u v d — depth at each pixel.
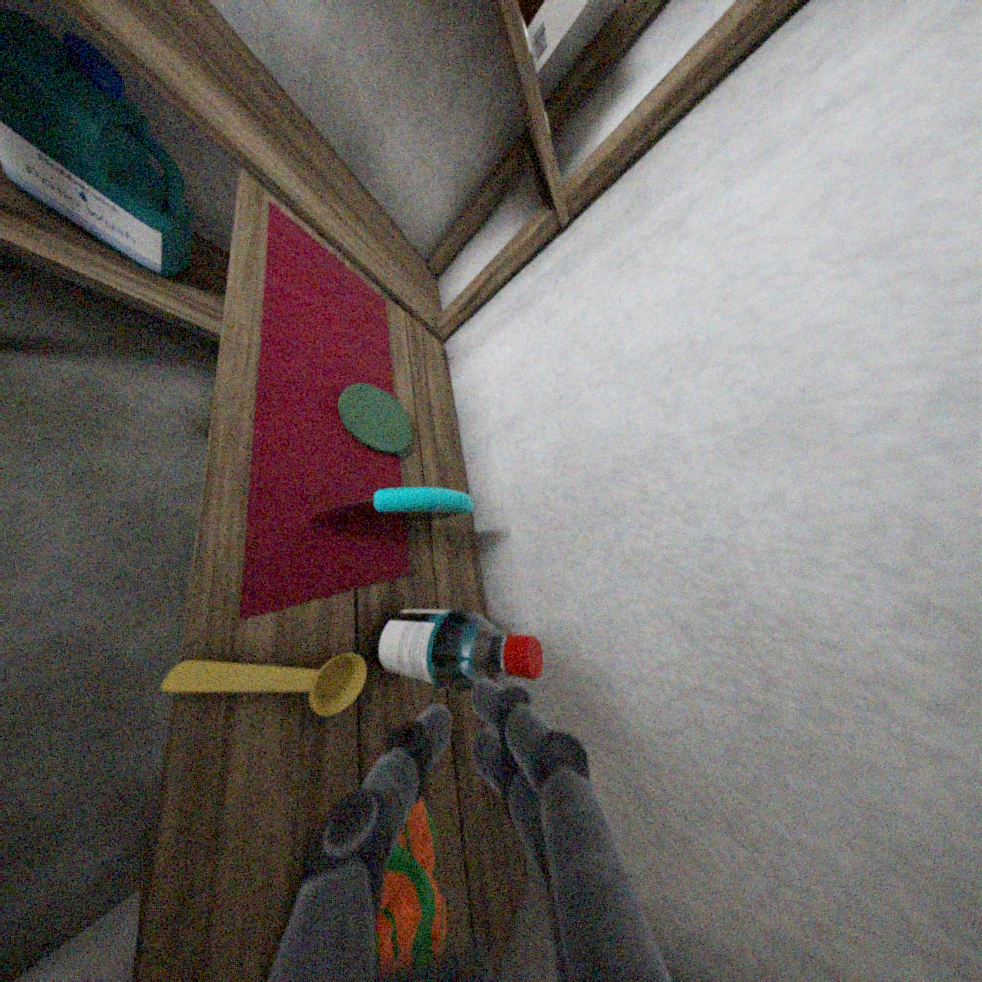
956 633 0.229
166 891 0.170
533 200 0.576
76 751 0.519
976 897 0.214
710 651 0.322
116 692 0.569
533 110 0.365
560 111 0.519
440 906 0.246
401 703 0.329
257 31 0.414
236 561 0.238
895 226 0.270
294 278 0.374
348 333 0.430
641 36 0.460
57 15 0.380
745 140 0.353
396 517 0.356
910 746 0.237
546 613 0.459
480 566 0.566
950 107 0.258
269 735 0.226
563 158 0.537
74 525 0.583
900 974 0.231
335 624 0.291
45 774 0.491
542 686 0.451
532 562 0.487
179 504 0.718
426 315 0.655
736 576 0.314
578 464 0.449
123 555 0.623
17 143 0.379
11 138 0.375
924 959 0.225
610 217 0.460
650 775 0.348
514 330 0.573
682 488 0.355
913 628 0.241
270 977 0.065
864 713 0.253
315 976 0.061
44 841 0.475
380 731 0.300
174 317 0.543
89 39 0.399
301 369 0.342
